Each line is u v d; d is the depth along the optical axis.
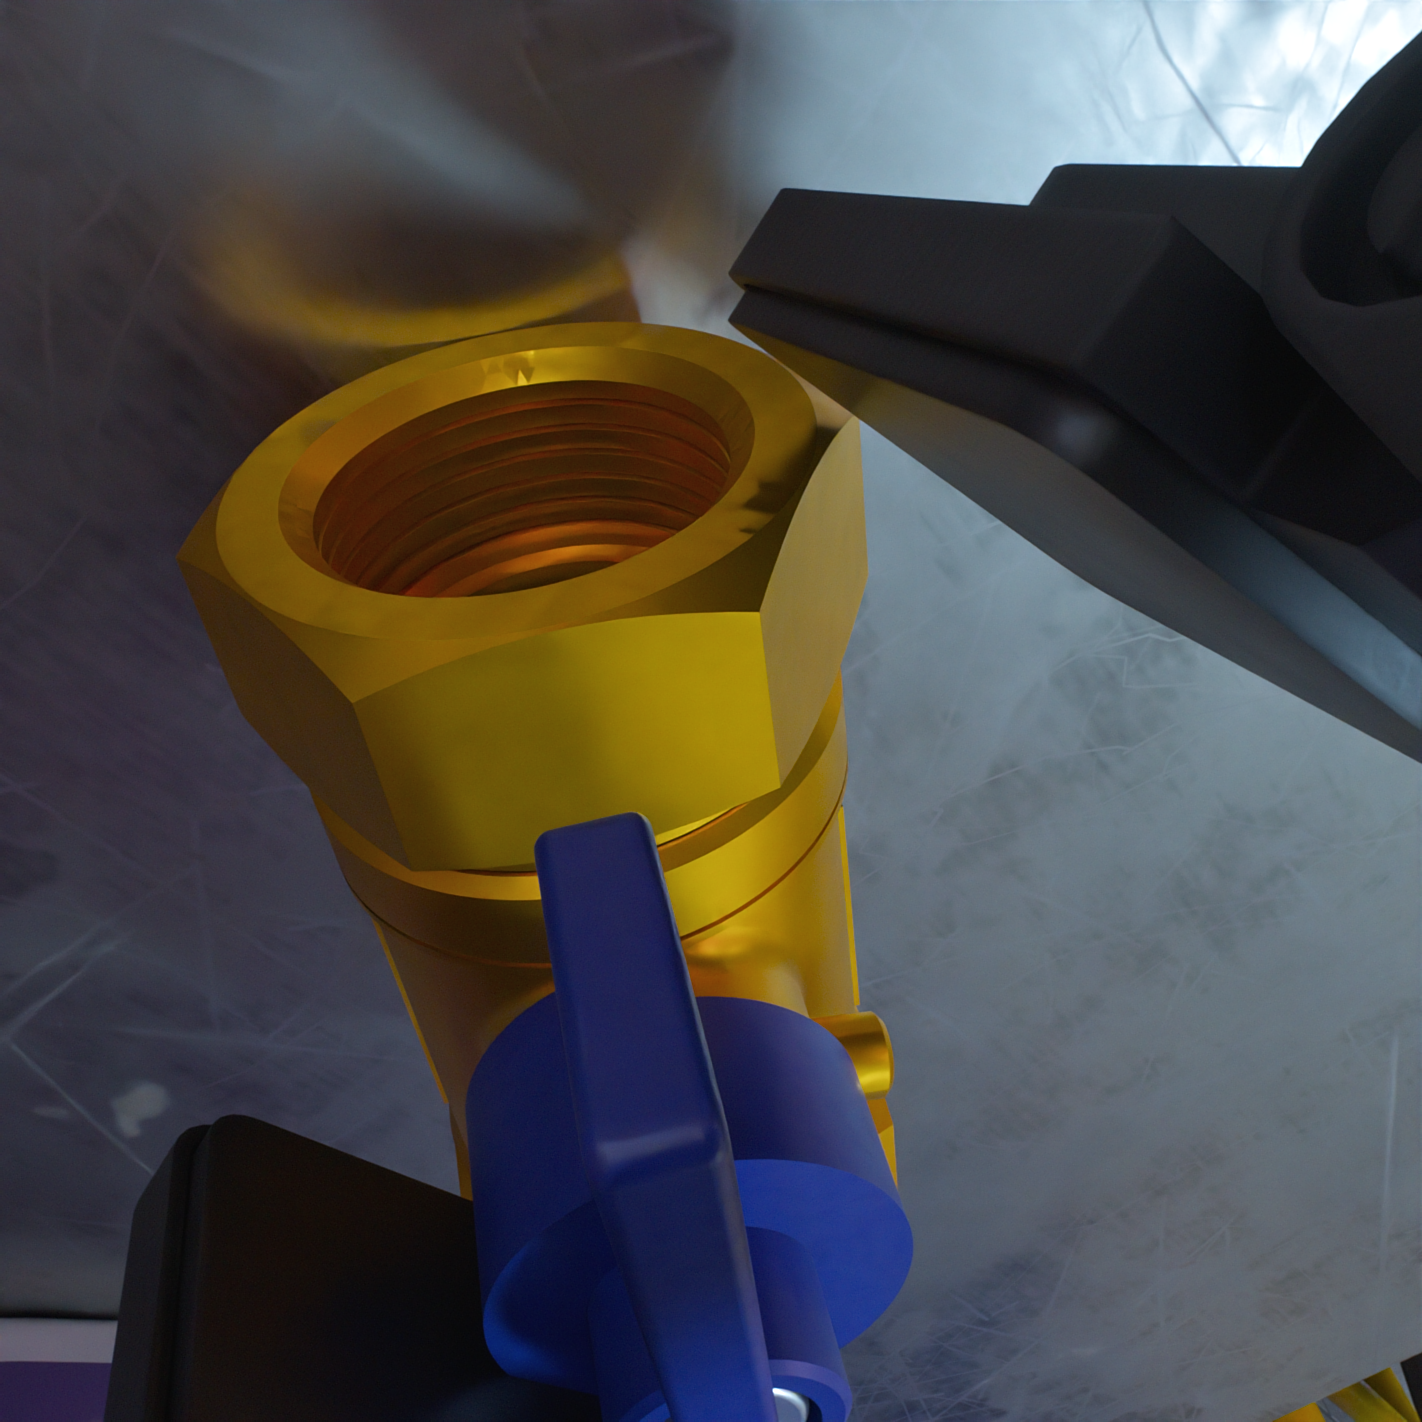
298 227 0.089
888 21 0.088
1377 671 0.051
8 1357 0.153
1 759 0.111
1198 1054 0.169
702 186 0.092
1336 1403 1.715
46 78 0.081
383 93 0.085
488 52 0.085
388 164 0.088
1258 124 0.097
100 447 0.096
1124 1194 0.187
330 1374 0.074
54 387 0.093
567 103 0.088
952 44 0.090
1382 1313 0.227
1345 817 0.146
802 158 0.092
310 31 0.082
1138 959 0.155
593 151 0.090
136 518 0.100
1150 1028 0.164
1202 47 0.093
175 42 0.081
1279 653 0.058
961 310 0.050
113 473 0.097
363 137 0.087
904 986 0.150
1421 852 0.152
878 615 0.118
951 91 0.091
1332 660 0.051
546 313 0.096
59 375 0.092
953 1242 0.187
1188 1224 0.196
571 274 0.094
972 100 0.092
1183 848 0.144
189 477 0.099
